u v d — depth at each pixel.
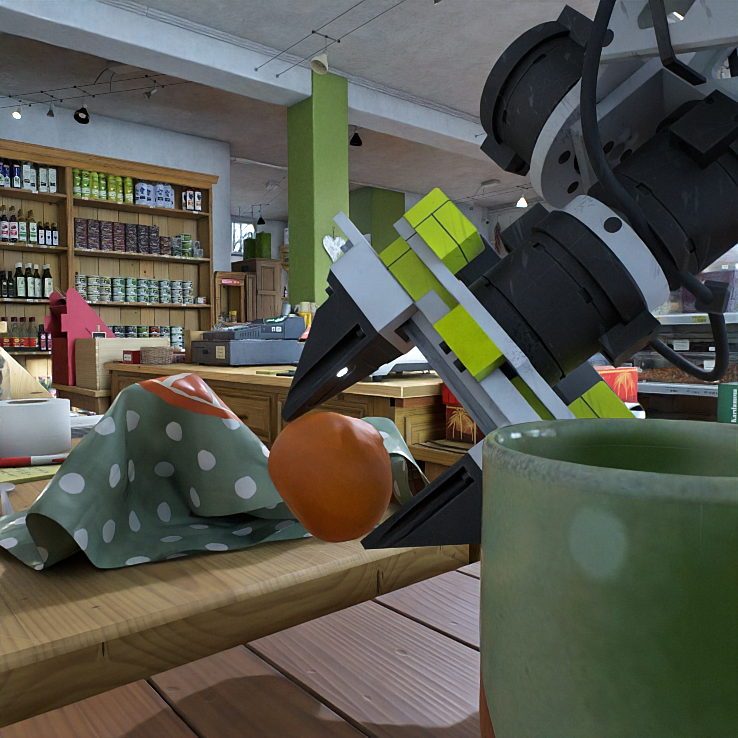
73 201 5.448
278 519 0.431
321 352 0.295
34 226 5.153
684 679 0.107
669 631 0.107
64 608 0.316
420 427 1.626
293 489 0.268
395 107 5.219
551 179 0.293
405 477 0.479
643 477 0.109
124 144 5.869
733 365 2.973
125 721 0.222
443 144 5.890
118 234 5.580
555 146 0.277
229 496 0.412
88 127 5.661
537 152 0.283
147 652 0.304
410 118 5.331
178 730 0.217
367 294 0.287
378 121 5.255
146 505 0.434
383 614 0.308
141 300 5.739
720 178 0.240
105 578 0.355
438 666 0.259
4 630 0.292
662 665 0.108
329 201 4.793
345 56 4.556
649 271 0.247
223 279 6.216
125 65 4.561
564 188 0.303
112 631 0.296
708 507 0.105
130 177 5.635
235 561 0.382
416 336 0.292
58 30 3.663
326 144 4.760
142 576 0.358
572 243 0.249
